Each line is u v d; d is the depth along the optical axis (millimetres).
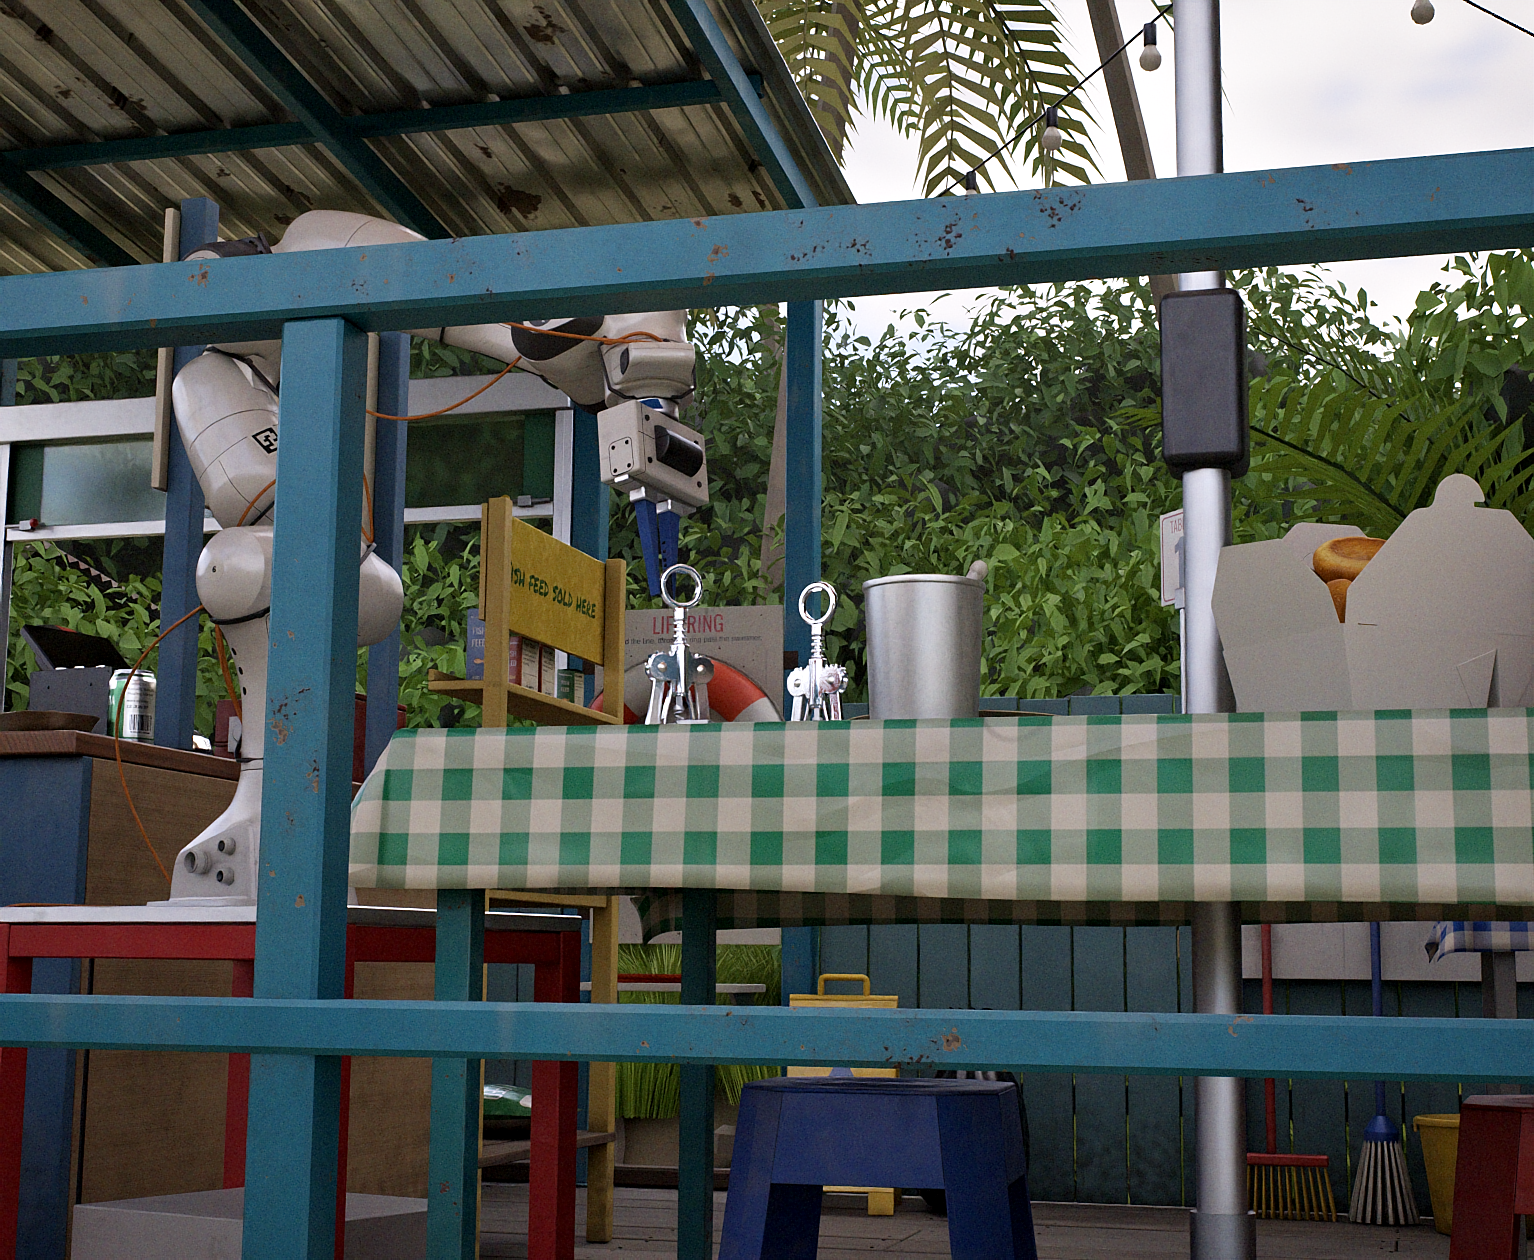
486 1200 5540
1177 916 2326
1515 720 1568
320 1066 1284
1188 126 2049
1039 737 1659
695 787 1723
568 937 2353
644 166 6143
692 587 21439
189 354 3198
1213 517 1988
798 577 6019
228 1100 2552
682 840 1714
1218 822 1608
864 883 1672
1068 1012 1162
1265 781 1604
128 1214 2214
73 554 23510
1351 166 1182
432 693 12554
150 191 6453
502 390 6308
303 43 5591
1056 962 5714
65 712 3142
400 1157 3729
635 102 5701
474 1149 1781
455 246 1322
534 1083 2336
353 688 1340
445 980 1788
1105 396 26213
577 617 4734
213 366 2452
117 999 1312
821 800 1695
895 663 1758
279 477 1337
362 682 13842
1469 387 13115
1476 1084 5392
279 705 1314
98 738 2907
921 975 5805
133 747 2987
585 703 6134
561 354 2270
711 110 5818
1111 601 11194
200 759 3152
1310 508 13887
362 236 2391
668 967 11570
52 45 5665
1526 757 1560
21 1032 1323
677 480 2215
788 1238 2292
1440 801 1568
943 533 17625
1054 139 4484
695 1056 1208
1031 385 25884
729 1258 2088
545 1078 2330
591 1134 4688
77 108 5974
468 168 6222
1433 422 10470
